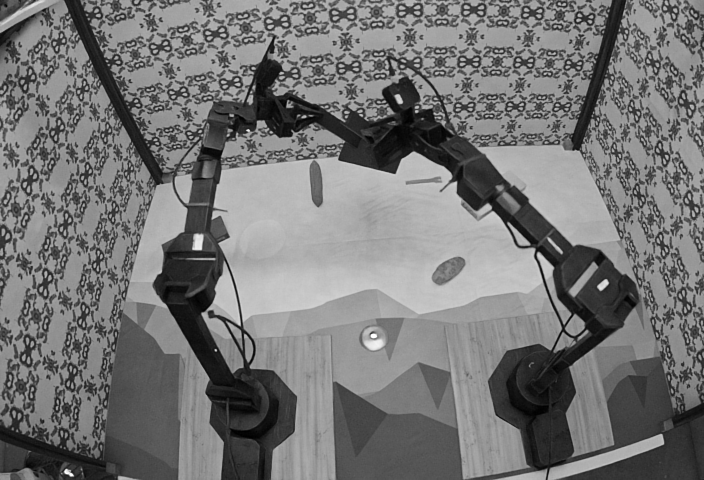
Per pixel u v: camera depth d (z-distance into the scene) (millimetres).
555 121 1240
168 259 643
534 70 1080
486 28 973
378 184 1267
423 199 1224
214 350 672
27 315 663
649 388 839
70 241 849
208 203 666
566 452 735
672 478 1274
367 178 1284
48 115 751
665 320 867
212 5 874
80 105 881
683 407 750
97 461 759
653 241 920
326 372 942
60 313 781
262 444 839
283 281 1098
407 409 889
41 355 687
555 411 791
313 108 847
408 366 948
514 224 593
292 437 856
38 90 702
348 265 1114
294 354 971
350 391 922
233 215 1238
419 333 993
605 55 985
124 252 1109
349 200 1239
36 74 686
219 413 813
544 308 1000
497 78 1108
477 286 1052
